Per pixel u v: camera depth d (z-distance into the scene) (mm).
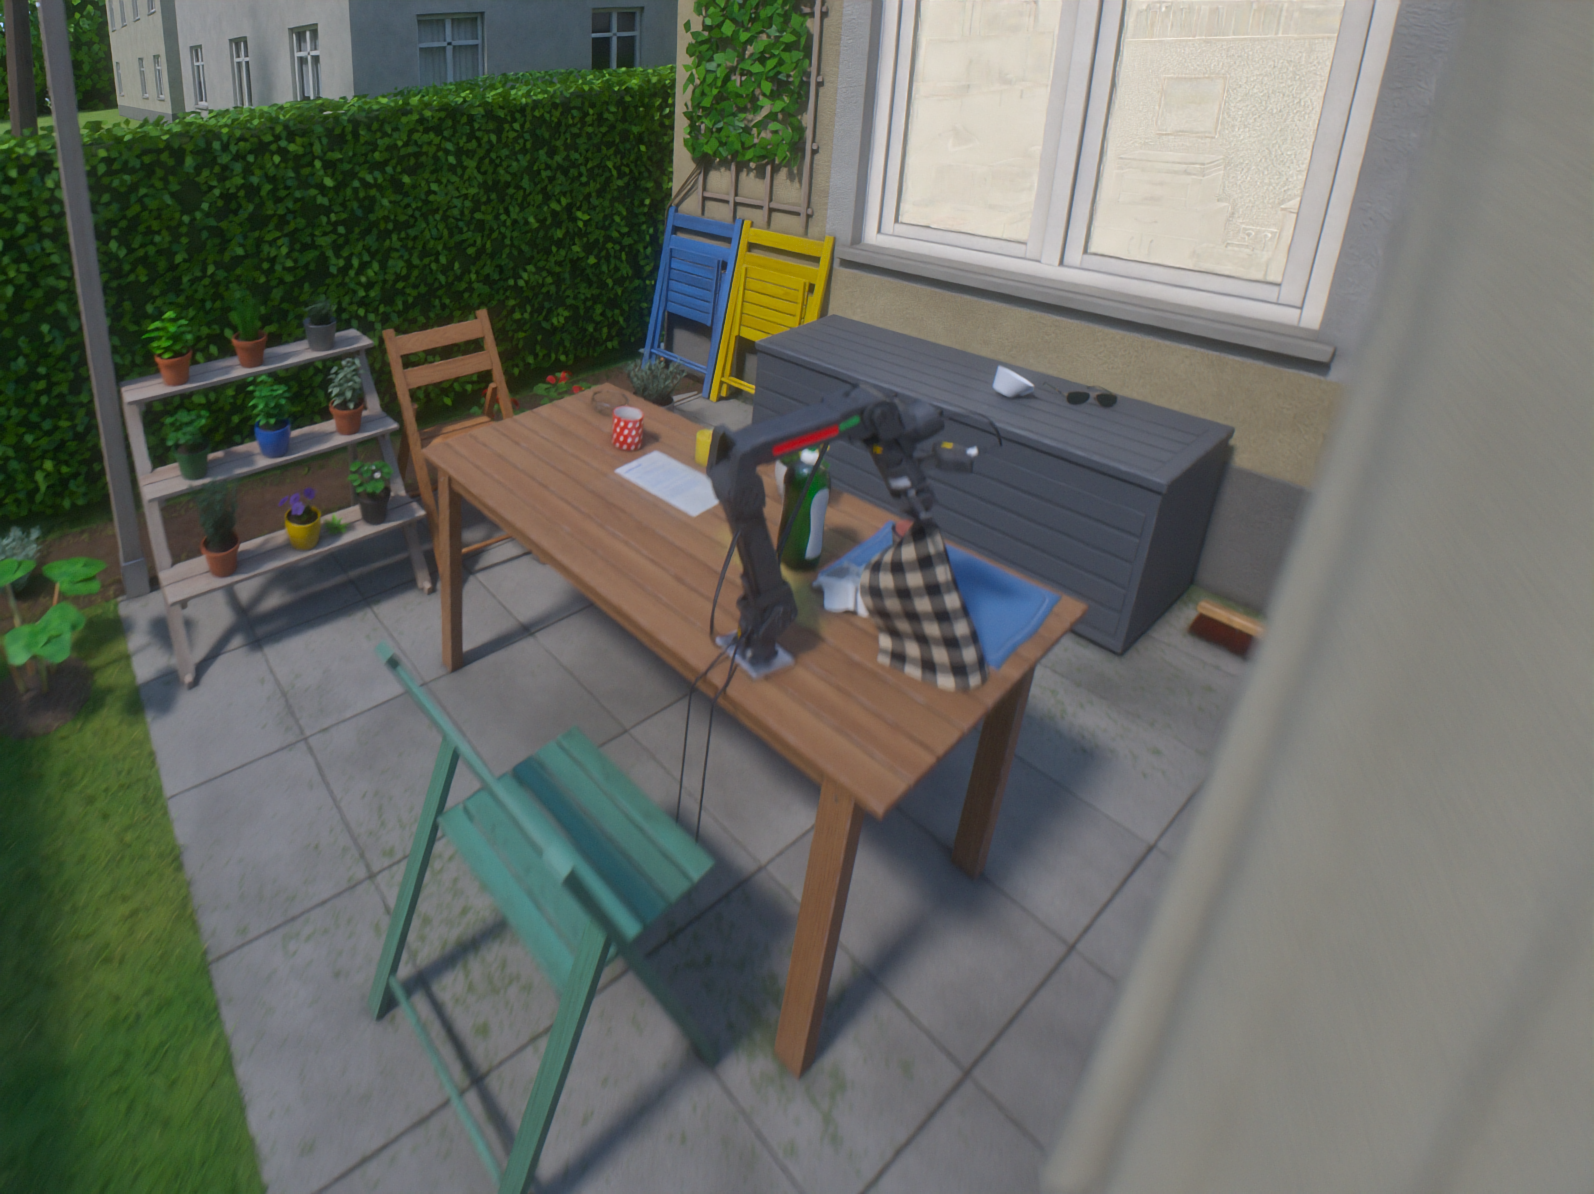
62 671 2156
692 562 1482
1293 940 267
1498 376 213
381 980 1308
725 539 1541
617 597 1406
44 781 1841
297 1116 1181
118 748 1929
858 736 1067
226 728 1973
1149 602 1931
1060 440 1991
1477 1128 228
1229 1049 287
